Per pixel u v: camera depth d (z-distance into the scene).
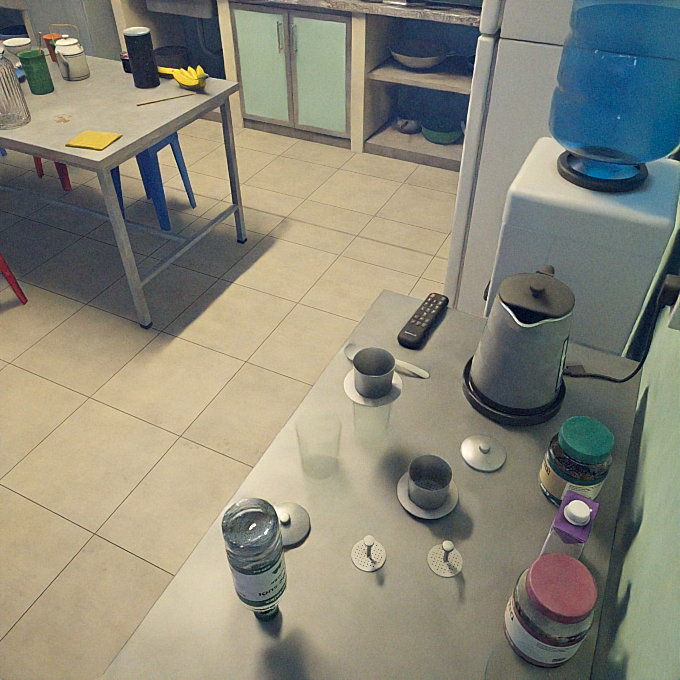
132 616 1.567
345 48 3.294
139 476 1.894
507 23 1.690
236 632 0.777
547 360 0.963
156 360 2.290
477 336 1.209
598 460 0.837
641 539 0.804
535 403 1.014
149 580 1.640
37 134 2.058
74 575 1.651
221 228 3.003
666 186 1.260
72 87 2.401
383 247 2.869
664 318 1.220
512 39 1.716
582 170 1.316
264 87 3.668
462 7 3.011
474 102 1.862
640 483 0.929
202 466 1.922
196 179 3.398
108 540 1.729
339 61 3.354
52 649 1.506
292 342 2.364
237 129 3.921
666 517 0.714
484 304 2.303
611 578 0.916
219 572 0.838
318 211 3.126
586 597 0.677
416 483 0.945
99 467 1.920
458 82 3.239
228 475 1.896
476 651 0.759
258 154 3.639
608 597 0.893
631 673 0.651
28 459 1.945
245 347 2.343
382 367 0.963
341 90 3.453
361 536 0.879
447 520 0.898
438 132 3.483
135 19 3.905
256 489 0.940
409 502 0.910
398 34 3.601
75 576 1.649
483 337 1.021
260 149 3.692
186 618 0.791
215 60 4.365
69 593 1.613
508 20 1.684
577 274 1.305
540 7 1.631
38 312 2.510
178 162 2.953
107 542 1.725
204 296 2.588
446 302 1.268
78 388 2.181
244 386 2.186
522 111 1.815
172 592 0.817
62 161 2.039
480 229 2.118
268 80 3.626
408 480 0.940
